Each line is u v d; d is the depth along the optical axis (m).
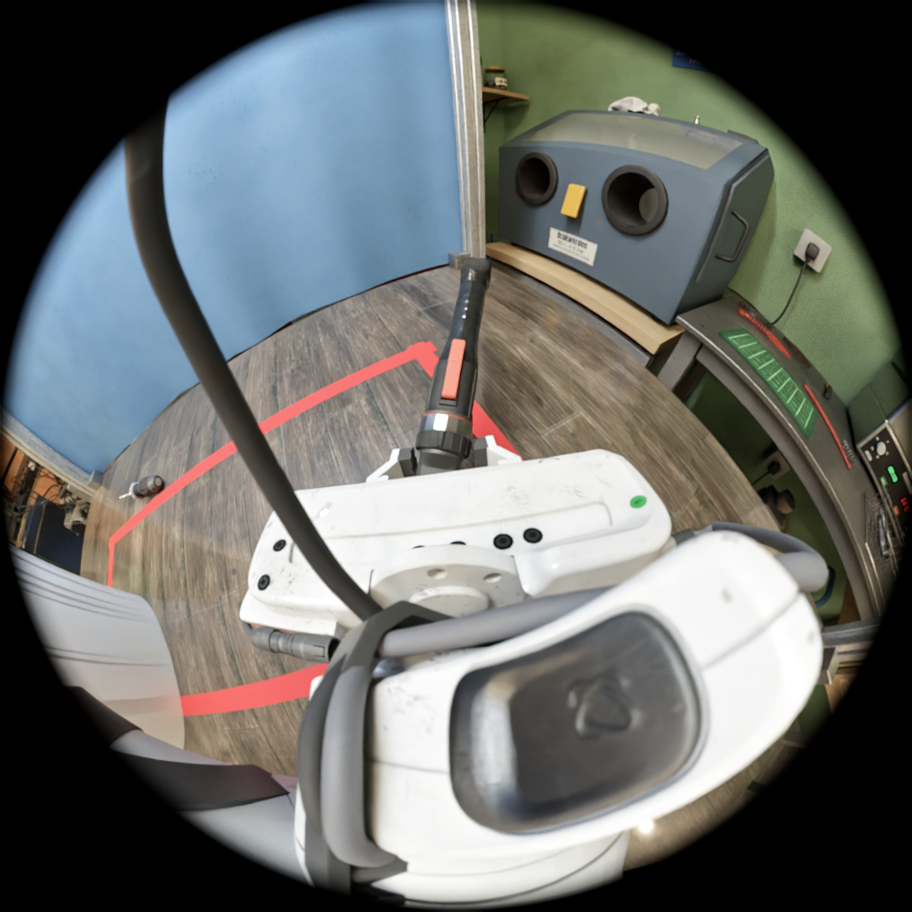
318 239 0.349
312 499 0.127
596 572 0.071
